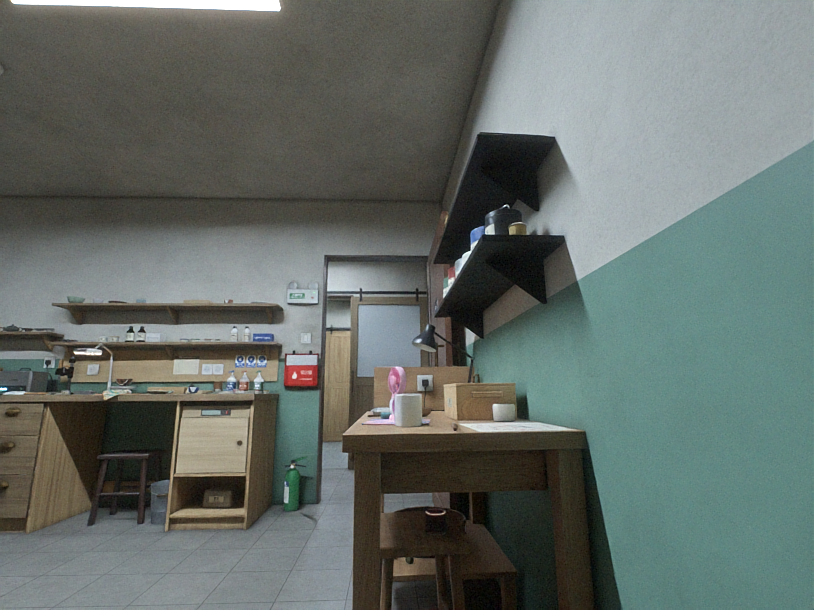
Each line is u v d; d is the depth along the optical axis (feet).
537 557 4.347
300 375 10.643
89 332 10.742
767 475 1.710
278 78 7.248
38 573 6.228
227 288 11.174
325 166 10.102
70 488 9.100
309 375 10.655
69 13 5.928
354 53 6.728
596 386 3.136
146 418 10.384
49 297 10.872
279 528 8.346
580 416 3.395
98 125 8.443
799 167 1.577
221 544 7.463
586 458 3.288
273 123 8.465
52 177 10.441
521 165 4.297
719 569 1.955
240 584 5.885
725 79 1.926
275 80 7.294
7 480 8.129
